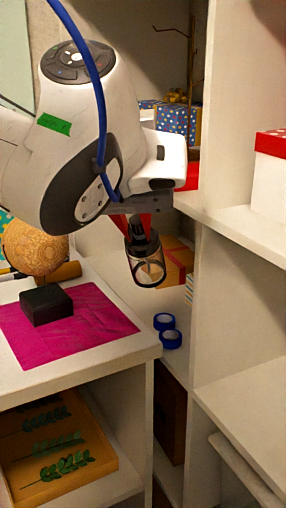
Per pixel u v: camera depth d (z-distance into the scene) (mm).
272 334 929
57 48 430
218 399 855
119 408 1072
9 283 1043
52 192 413
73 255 1175
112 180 462
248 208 753
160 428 1178
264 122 728
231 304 843
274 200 694
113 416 1122
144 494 1027
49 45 1166
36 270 830
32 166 417
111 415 1135
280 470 719
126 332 870
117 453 1093
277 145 665
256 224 690
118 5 1177
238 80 679
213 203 740
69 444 1108
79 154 422
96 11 1157
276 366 941
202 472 985
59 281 1051
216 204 743
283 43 692
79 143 423
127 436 1058
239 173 742
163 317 1078
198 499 1013
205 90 673
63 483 983
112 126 447
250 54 672
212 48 642
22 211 435
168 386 1085
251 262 828
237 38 653
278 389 881
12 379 755
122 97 438
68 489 996
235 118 700
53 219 428
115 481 1026
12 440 1124
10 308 946
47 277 1020
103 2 1157
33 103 1178
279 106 731
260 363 944
